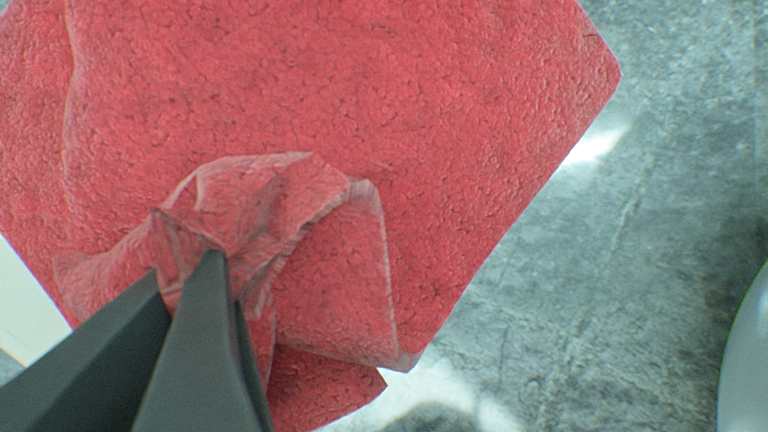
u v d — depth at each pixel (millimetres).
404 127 135
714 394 185
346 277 120
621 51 186
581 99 147
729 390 130
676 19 183
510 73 136
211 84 121
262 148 130
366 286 119
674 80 184
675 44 183
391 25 128
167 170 126
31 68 137
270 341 118
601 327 190
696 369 186
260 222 109
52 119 139
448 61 133
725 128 182
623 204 187
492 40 133
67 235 132
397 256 140
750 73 180
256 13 120
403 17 128
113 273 109
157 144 124
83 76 118
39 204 143
